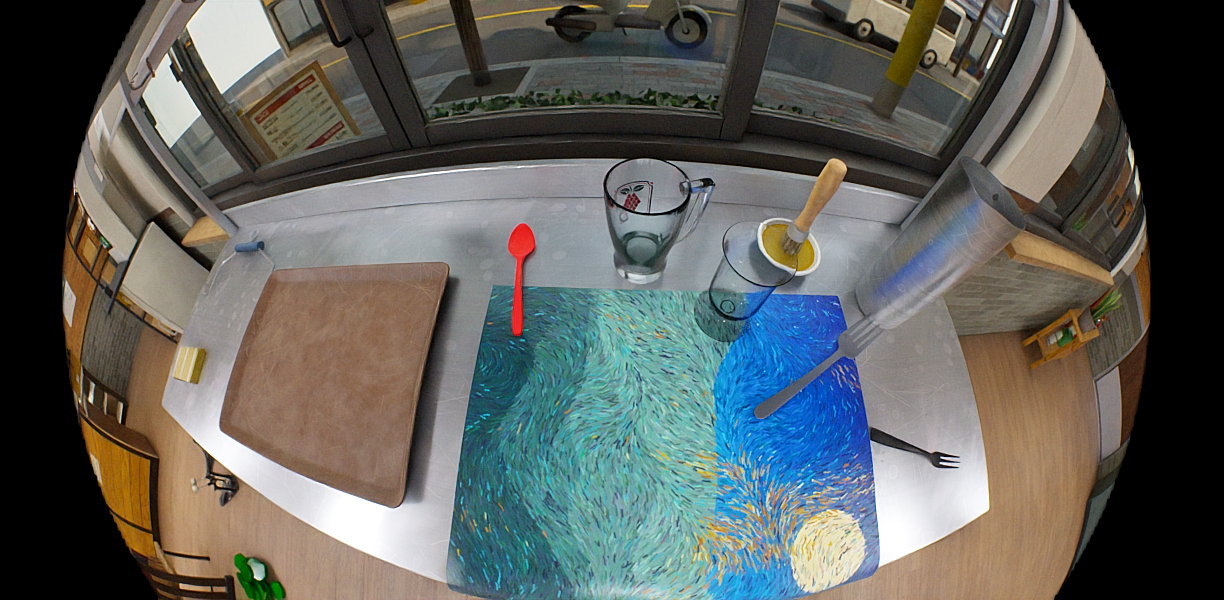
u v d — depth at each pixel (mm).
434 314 337
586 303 359
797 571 201
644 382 312
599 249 398
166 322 592
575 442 284
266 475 237
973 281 711
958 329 1071
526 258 394
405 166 574
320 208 454
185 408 257
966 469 218
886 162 532
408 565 213
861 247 395
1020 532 487
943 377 285
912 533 198
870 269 331
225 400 266
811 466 257
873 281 316
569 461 275
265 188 579
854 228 414
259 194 595
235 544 630
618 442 283
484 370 321
